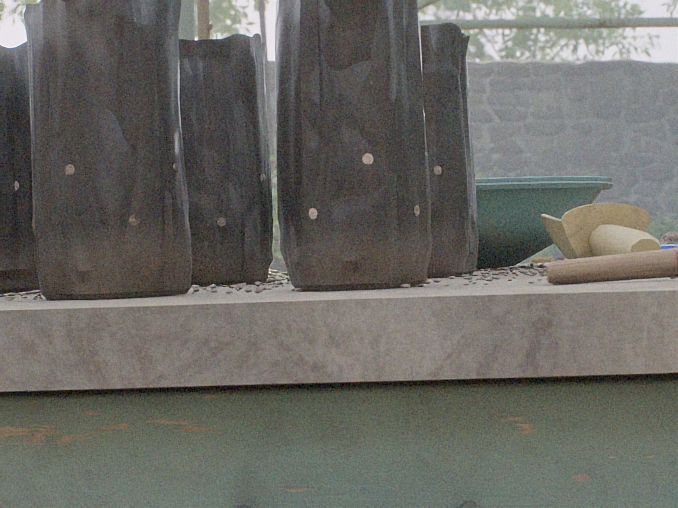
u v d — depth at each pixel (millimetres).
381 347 810
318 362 814
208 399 867
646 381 841
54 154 914
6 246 1086
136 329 824
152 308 823
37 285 1112
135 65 911
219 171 1101
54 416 878
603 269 865
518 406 848
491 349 803
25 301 931
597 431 843
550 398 846
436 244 1098
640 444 841
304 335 814
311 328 814
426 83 1096
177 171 931
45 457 878
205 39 1099
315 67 912
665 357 794
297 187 915
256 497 865
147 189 913
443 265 1102
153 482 872
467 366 805
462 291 838
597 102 15663
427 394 854
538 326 800
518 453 848
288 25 923
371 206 906
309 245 911
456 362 805
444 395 852
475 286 901
